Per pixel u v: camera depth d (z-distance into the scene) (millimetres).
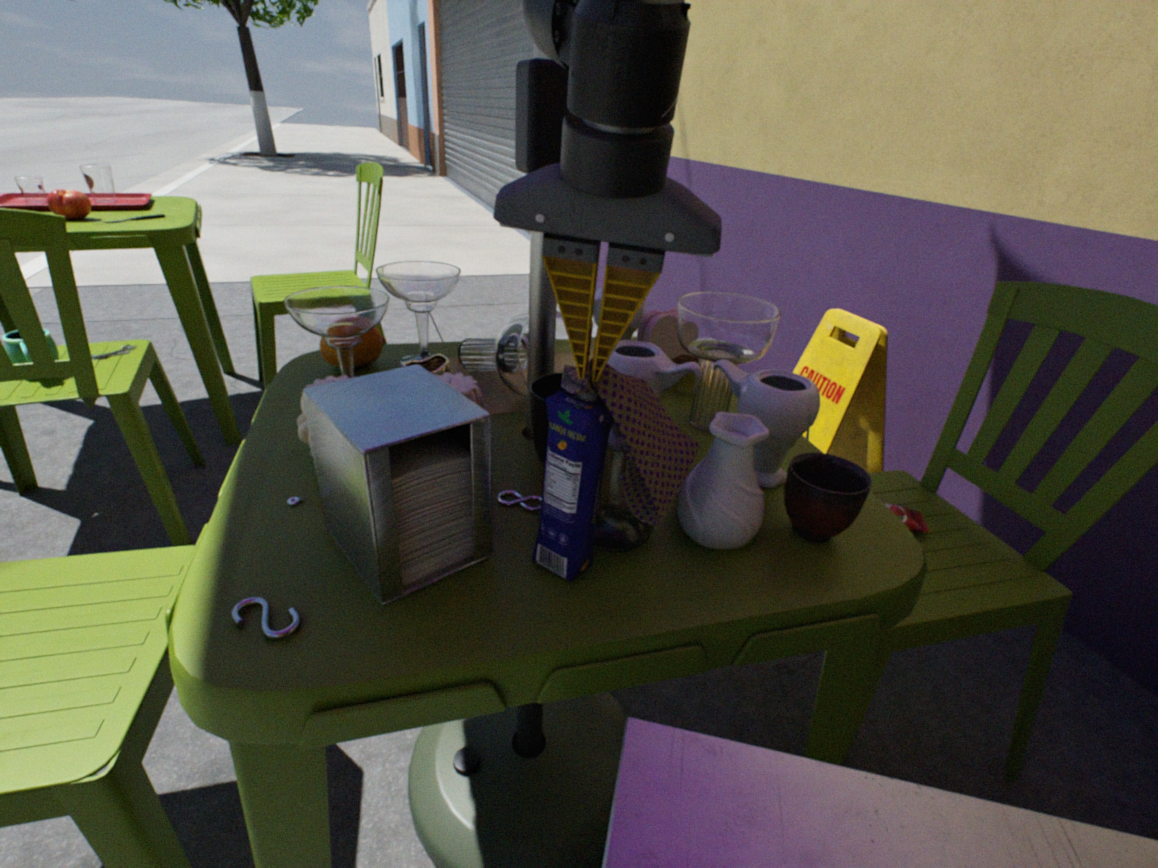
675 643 479
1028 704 1041
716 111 2594
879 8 1786
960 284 1644
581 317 410
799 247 2211
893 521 626
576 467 469
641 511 520
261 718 413
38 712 673
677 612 493
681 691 1266
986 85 1522
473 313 3482
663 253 370
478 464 485
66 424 2099
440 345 1005
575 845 926
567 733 1073
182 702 437
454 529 509
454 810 953
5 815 608
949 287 1675
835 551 576
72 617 793
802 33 2081
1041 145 1419
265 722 415
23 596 822
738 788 330
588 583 517
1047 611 947
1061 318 1017
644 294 390
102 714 676
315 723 410
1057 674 1367
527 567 531
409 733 1148
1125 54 1254
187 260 1785
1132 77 1247
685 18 289
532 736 1011
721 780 333
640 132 319
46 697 689
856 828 315
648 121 307
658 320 899
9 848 943
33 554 1521
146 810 674
